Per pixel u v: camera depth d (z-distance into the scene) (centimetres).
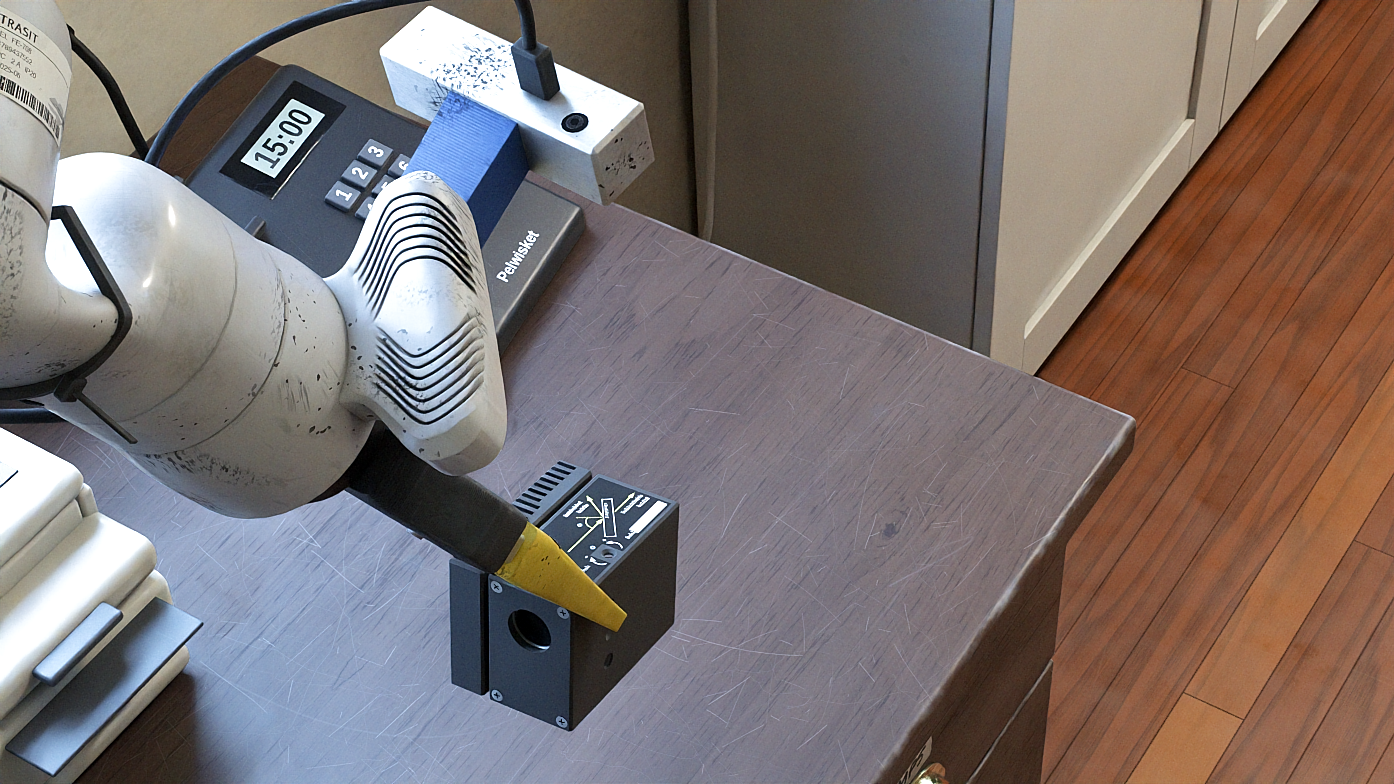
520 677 92.0
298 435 70.8
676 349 144.2
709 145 216.3
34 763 117.0
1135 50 226.8
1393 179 264.5
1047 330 233.2
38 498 120.3
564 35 201.6
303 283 71.3
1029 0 196.6
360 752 125.3
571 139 75.7
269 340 68.7
